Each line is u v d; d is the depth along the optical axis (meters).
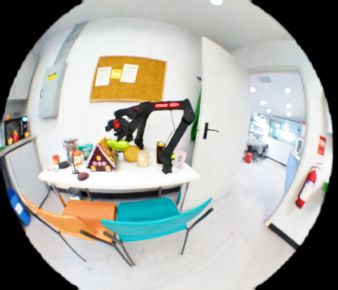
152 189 1.255
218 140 0.874
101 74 0.650
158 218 0.535
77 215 0.349
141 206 0.619
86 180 0.368
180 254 0.484
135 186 0.435
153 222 0.202
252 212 0.820
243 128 0.985
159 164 0.686
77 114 0.686
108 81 0.707
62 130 0.643
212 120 0.786
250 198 1.121
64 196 0.725
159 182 0.480
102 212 0.469
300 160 0.289
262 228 0.484
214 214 0.957
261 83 1.381
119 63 0.677
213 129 0.742
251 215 0.775
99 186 0.369
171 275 0.264
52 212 0.377
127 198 1.145
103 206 0.521
